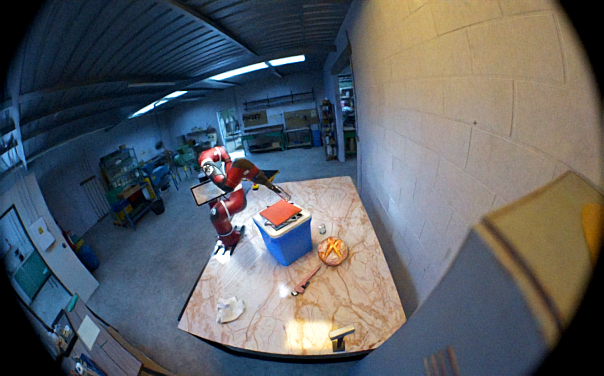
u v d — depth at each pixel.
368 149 2.080
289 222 1.037
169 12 0.854
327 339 0.593
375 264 0.978
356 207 1.587
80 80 0.786
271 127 7.277
